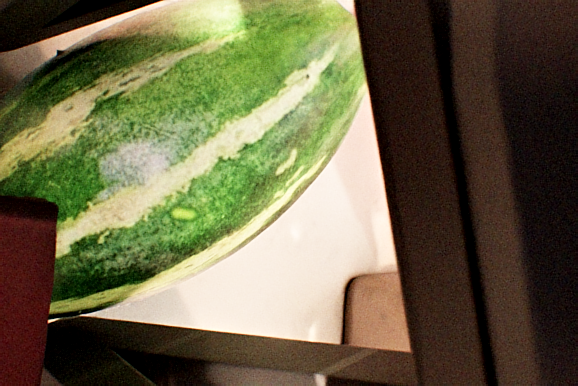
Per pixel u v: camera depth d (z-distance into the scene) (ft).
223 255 0.473
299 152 0.451
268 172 0.446
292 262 0.750
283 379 0.419
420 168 0.219
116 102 0.431
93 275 0.450
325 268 0.782
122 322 0.493
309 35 0.447
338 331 0.800
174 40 0.440
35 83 0.455
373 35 0.220
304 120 0.446
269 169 0.446
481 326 0.218
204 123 0.429
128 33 0.452
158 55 0.437
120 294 0.467
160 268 0.456
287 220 0.743
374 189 0.829
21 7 0.369
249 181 0.443
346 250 0.803
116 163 0.428
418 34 0.210
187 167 0.430
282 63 0.440
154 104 0.429
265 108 0.436
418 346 0.233
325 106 0.451
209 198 0.438
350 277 0.809
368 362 0.416
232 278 0.699
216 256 0.469
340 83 0.454
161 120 0.428
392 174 0.226
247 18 0.447
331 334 0.793
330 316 0.791
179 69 0.433
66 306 0.468
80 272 0.448
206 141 0.430
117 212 0.433
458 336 0.222
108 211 0.432
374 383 0.398
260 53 0.439
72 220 0.434
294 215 0.749
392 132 0.223
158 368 0.451
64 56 0.461
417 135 0.217
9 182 0.439
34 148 0.436
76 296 0.461
